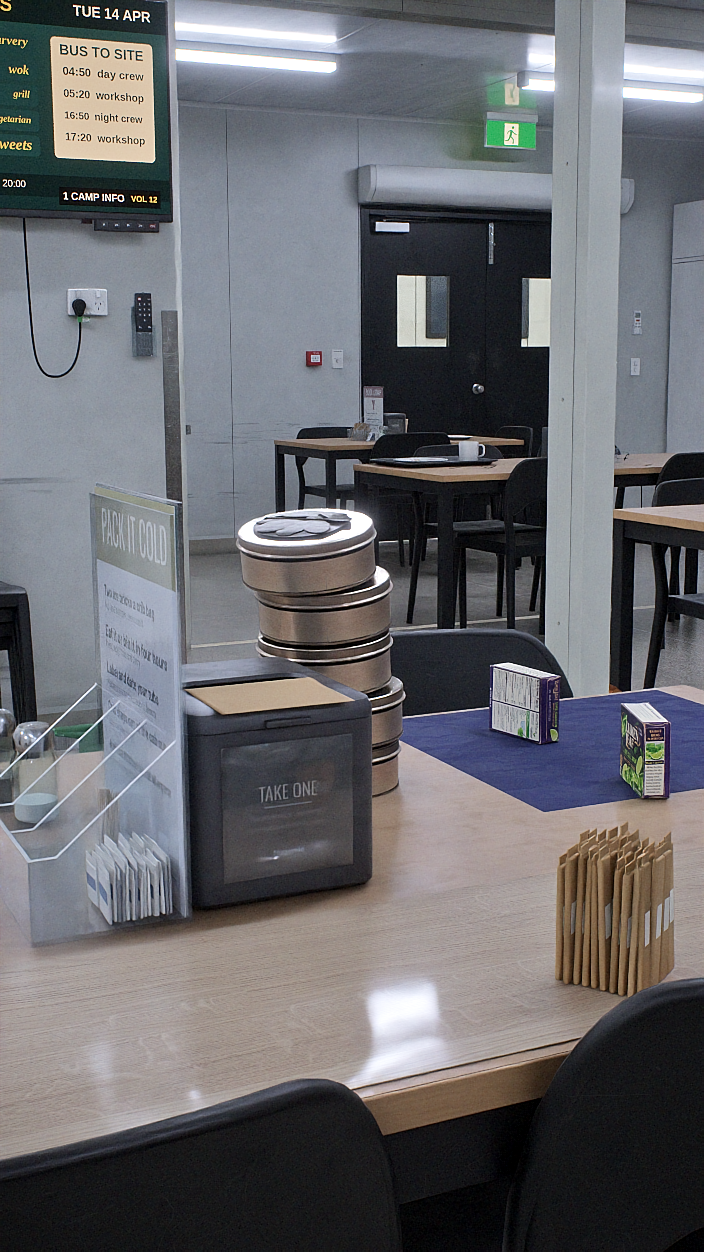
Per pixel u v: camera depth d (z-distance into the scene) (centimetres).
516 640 192.1
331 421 940.6
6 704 445.5
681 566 851.8
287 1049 86.1
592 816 131.0
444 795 137.8
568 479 325.6
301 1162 71.1
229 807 107.3
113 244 437.3
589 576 324.9
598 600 326.9
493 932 103.8
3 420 432.0
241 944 102.0
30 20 409.1
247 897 109.1
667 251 1025.4
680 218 1009.4
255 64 732.2
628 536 413.2
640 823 128.9
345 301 931.9
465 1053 85.5
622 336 1020.9
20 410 433.6
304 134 903.7
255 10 653.6
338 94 853.8
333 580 131.7
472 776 144.1
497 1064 84.4
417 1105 81.9
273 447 927.1
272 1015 90.7
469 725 164.7
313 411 934.5
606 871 92.8
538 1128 83.3
